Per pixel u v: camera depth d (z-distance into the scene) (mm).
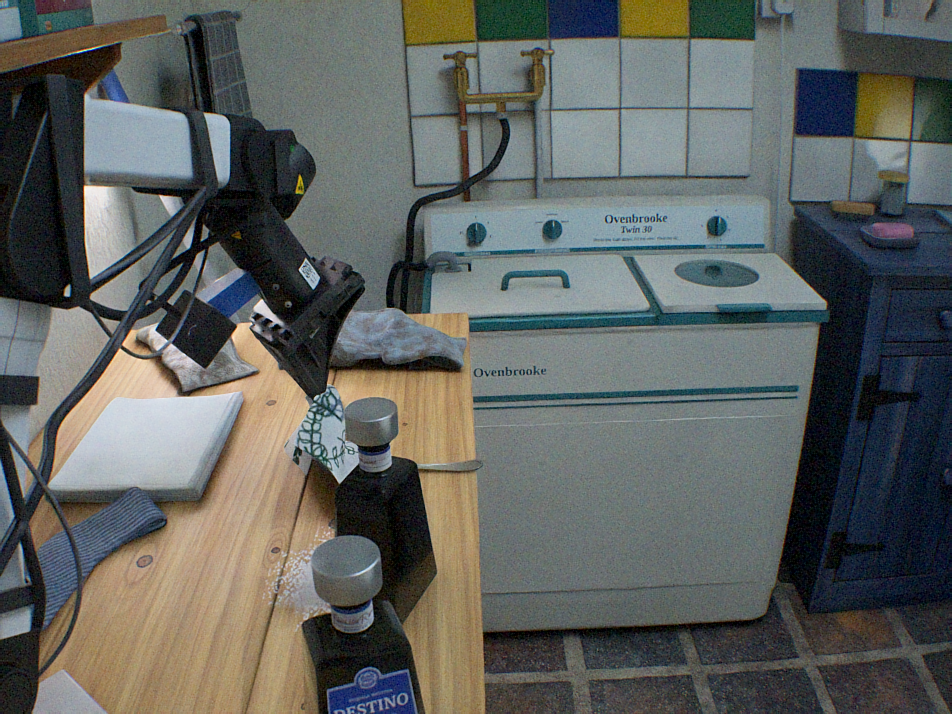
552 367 1568
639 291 1584
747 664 1755
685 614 1823
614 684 1753
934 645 1707
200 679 667
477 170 1865
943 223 1664
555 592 1812
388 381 1115
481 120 1814
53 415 505
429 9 1708
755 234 1749
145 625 729
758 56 1694
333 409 831
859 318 1553
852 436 1637
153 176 576
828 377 1727
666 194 1862
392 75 1790
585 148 1821
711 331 1508
